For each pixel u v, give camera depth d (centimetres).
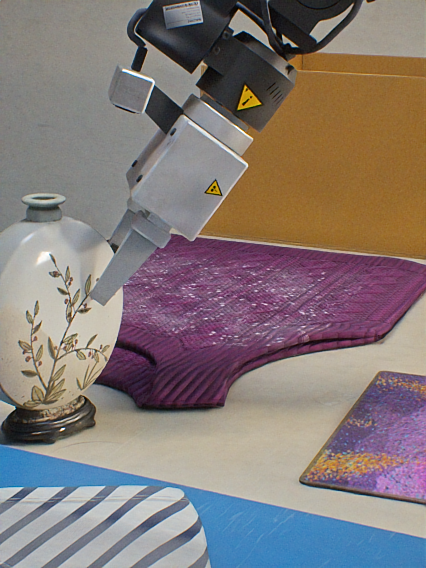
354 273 135.1
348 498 80.1
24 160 227.5
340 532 72.8
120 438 89.4
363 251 152.3
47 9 218.5
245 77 86.2
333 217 152.9
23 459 82.5
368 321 117.1
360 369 106.7
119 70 85.0
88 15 215.2
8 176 229.8
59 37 218.7
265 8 84.5
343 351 111.8
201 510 75.3
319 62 190.0
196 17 85.4
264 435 90.7
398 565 68.9
